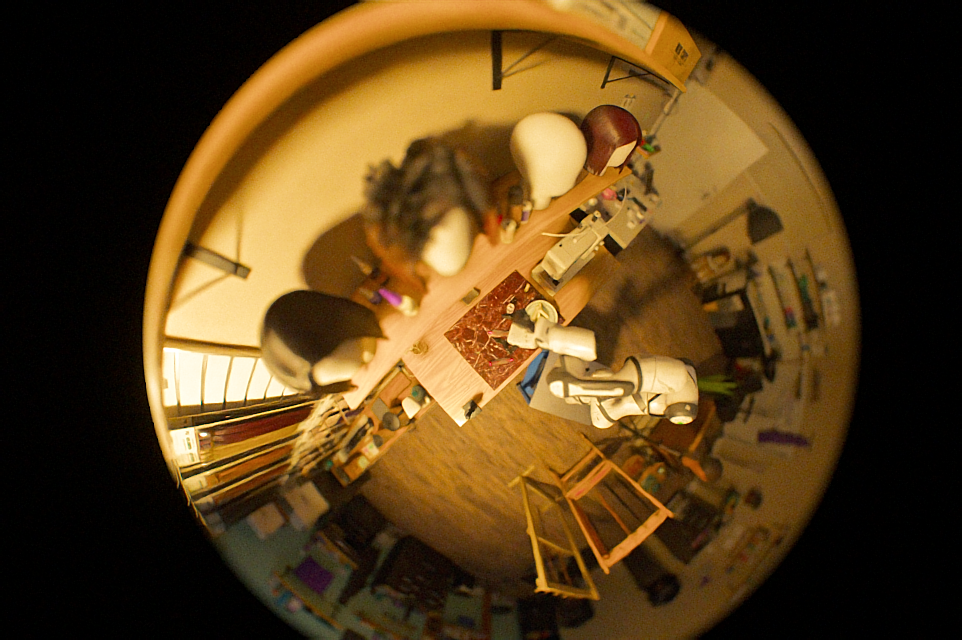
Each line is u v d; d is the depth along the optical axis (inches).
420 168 6.71
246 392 7.65
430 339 37.41
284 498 18.71
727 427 62.19
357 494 57.63
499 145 14.17
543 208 18.09
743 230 34.32
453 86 5.86
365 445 44.36
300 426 19.58
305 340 6.73
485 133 11.81
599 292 72.84
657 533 44.96
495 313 38.30
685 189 46.77
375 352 15.83
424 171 6.75
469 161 7.15
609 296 72.79
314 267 10.49
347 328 9.83
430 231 7.88
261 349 5.13
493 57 4.18
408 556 41.42
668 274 75.96
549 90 9.00
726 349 67.00
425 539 55.87
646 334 71.30
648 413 19.26
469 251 12.48
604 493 61.73
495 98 8.37
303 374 6.84
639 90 9.85
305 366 6.77
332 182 6.90
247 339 6.83
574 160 10.43
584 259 37.39
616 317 71.75
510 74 6.25
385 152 8.06
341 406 26.27
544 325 20.51
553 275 31.20
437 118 7.98
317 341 7.38
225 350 4.49
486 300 38.58
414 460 62.40
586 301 39.27
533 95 9.24
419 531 56.60
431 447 63.51
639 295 73.49
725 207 36.79
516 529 58.78
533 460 63.93
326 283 12.73
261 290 6.69
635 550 49.19
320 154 4.66
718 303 66.56
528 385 59.16
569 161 10.50
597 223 28.98
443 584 35.75
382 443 40.42
